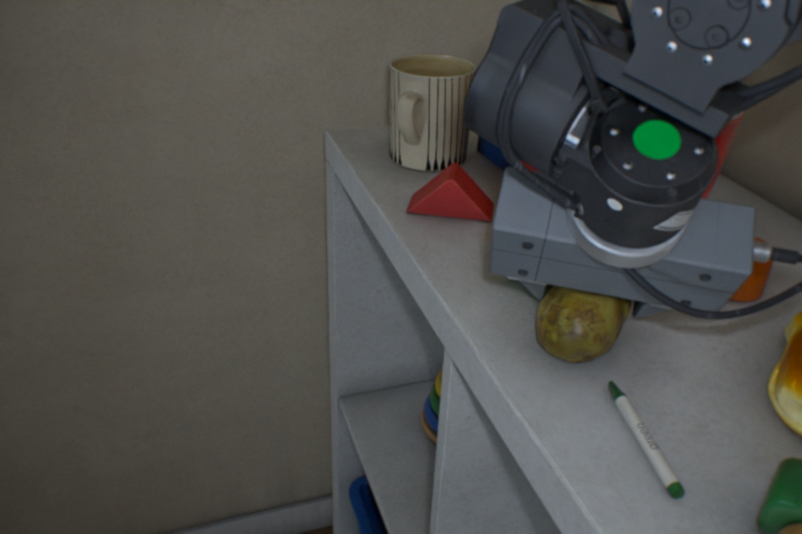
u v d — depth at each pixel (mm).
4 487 1049
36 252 890
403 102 695
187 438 1111
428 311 577
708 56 278
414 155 742
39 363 967
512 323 524
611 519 376
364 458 916
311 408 1162
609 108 348
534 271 437
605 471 405
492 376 474
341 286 920
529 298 553
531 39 321
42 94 803
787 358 449
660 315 539
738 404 457
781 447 426
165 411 1073
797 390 425
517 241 407
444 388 579
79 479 1085
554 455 414
